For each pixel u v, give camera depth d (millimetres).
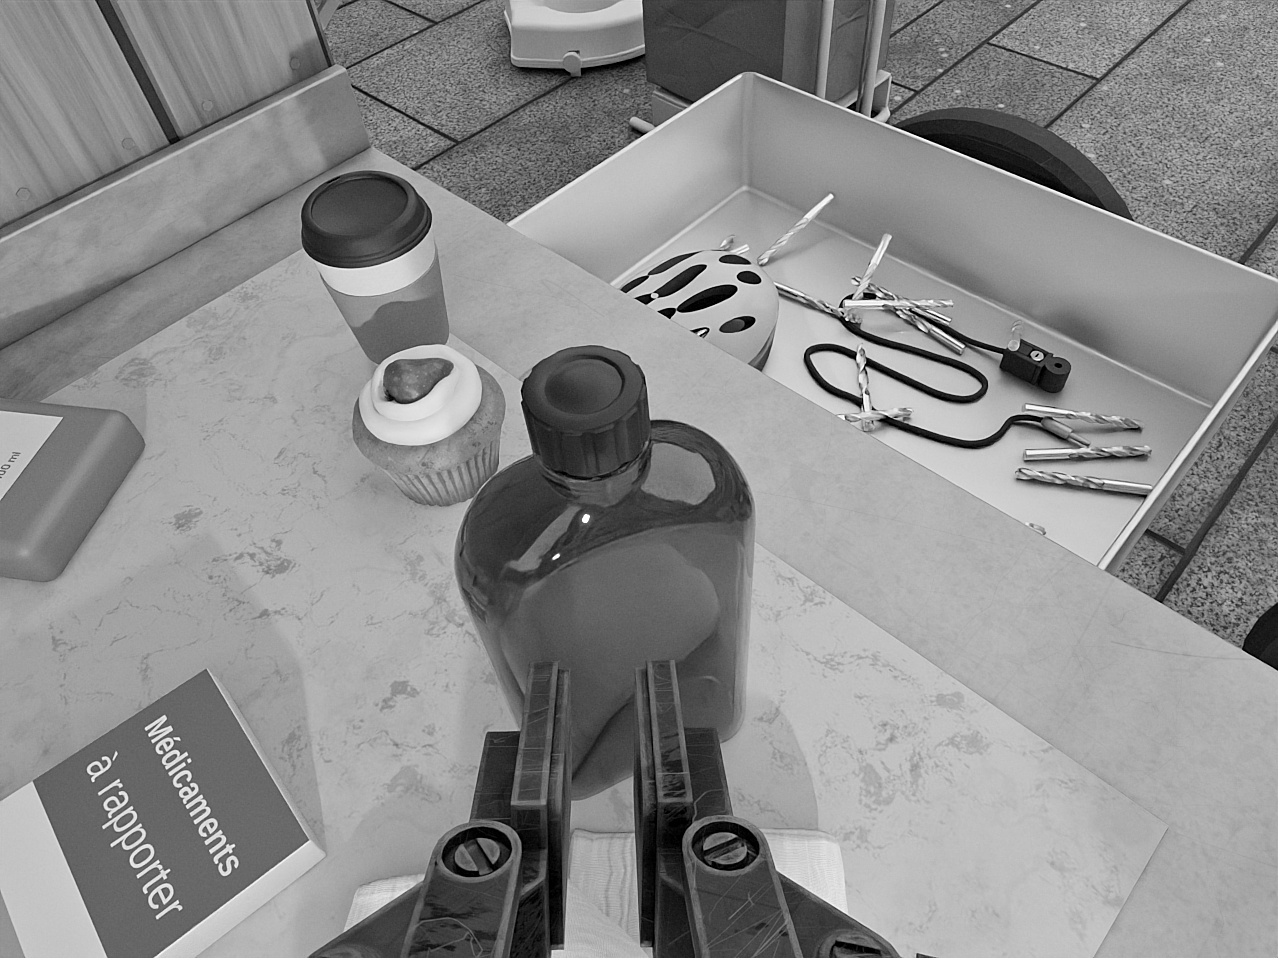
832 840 354
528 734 145
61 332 582
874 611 431
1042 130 1167
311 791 389
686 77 1940
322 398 533
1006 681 406
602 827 374
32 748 407
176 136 610
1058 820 367
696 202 1413
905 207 1295
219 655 431
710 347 545
